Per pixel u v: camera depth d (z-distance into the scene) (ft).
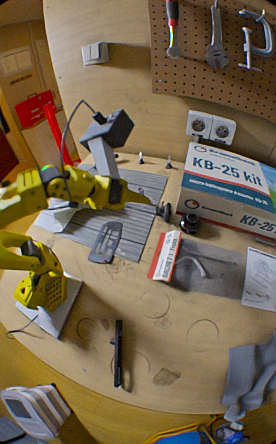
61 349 0.738
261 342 0.640
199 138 1.417
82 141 0.618
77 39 0.713
